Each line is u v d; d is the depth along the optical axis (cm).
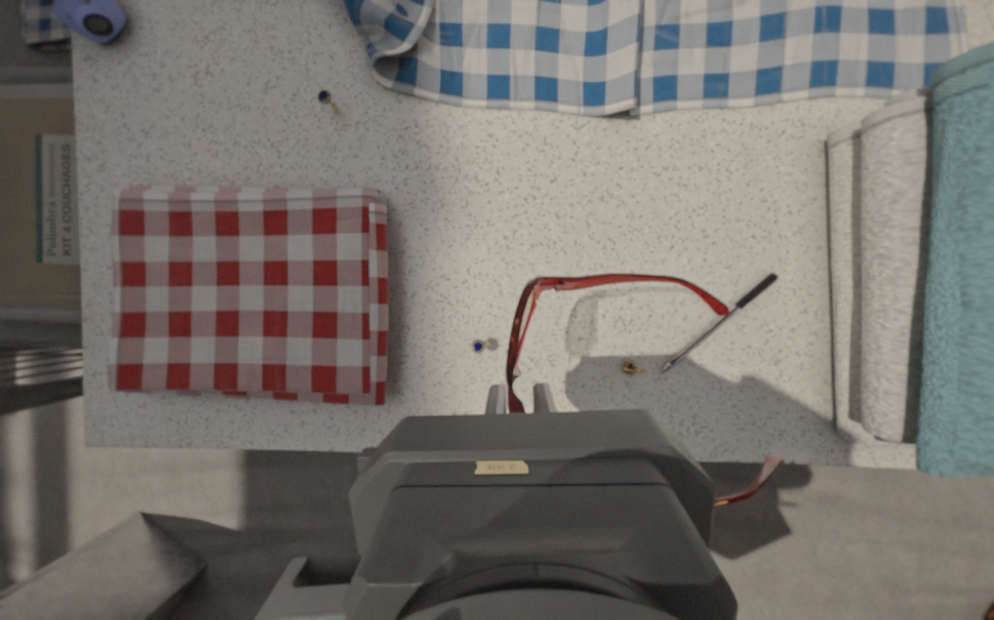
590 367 33.8
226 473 130.1
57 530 133.4
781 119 32.5
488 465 10.9
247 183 34.8
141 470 131.4
